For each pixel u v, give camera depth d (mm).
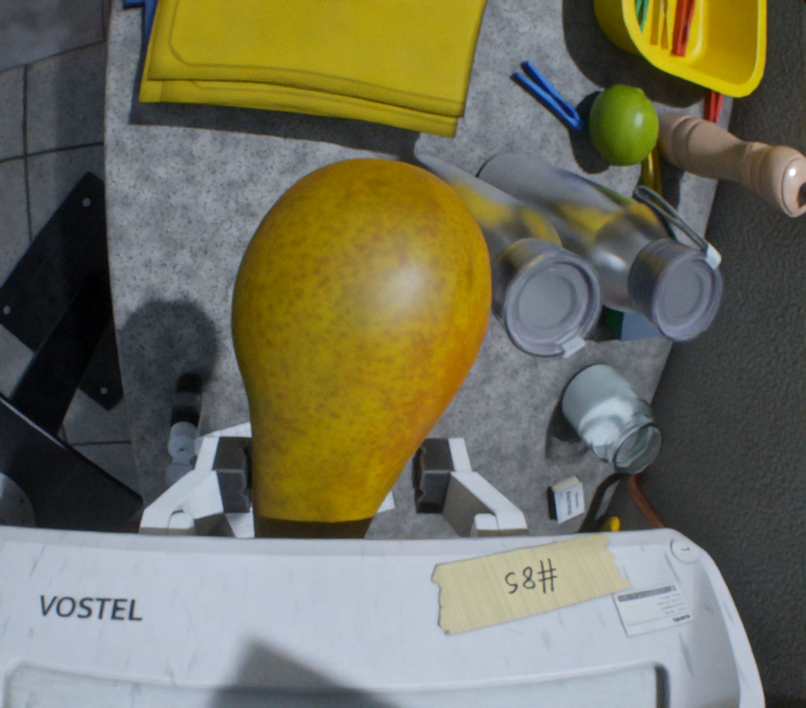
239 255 403
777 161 263
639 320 468
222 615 110
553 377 534
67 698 94
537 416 560
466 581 119
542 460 600
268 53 275
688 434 528
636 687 102
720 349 469
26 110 873
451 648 108
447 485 162
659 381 571
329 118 351
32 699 92
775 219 366
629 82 357
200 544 124
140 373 444
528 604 115
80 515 674
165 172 350
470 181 287
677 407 544
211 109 329
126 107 311
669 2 294
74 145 964
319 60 283
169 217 372
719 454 482
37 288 1127
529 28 323
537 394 543
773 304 390
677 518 549
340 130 359
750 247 406
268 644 106
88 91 895
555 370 529
